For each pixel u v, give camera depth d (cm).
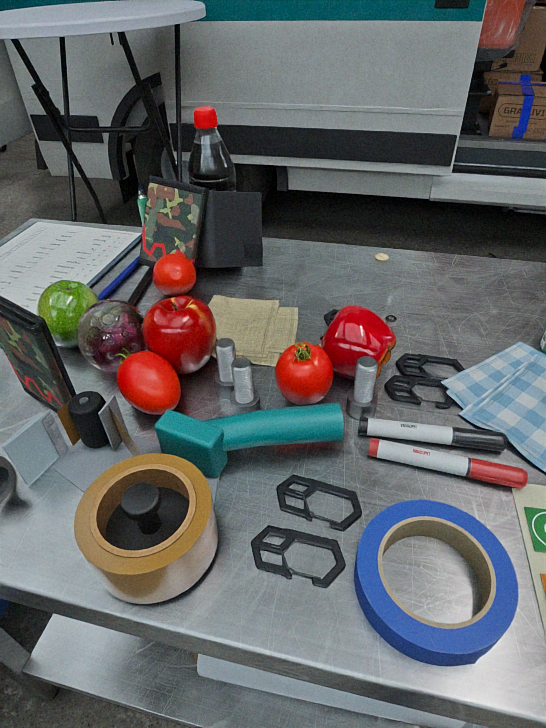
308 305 63.1
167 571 31.9
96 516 34.2
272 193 312.1
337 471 43.1
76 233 80.2
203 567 35.2
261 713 83.0
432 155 200.7
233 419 42.0
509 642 32.0
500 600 31.8
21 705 101.5
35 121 241.0
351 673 31.0
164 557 31.8
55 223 84.7
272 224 277.0
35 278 69.4
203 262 67.5
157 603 34.7
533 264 69.6
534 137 211.0
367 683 30.9
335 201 299.7
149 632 34.7
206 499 35.1
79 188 329.3
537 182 208.5
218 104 207.9
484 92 209.0
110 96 225.1
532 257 241.1
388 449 42.9
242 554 37.4
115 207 302.3
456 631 30.4
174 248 66.9
